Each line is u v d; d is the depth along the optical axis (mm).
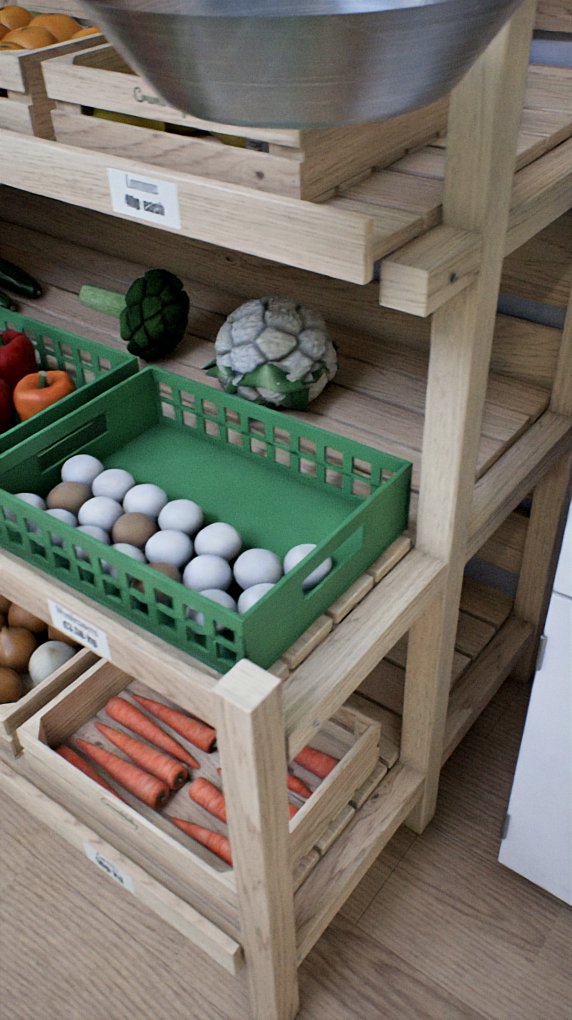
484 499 1075
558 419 1203
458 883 1265
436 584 989
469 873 1276
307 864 1122
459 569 1028
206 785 1172
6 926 1243
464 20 429
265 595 808
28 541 964
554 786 1049
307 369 1158
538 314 1219
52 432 1043
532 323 1214
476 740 1450
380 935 1213
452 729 1293
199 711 845
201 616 855
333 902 1103
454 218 769
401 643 1404
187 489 1076
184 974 1183
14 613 1403
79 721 1283
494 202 751
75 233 1695
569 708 966
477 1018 1130
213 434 1178
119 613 919
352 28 408
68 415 1058
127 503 1002
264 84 441
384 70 438
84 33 999
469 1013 1135
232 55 426
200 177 782
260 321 1151
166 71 459
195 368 1326
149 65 464
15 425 1149
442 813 1350
